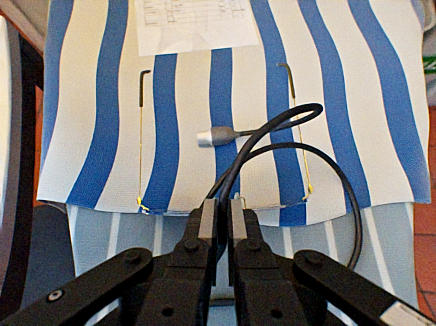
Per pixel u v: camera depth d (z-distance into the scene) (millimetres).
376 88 254
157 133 232
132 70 257
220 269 192
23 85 307
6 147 258
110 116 237
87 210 206
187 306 58
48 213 756
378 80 258
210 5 291
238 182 216
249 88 252
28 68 325
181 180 215
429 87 1197
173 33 275
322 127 237
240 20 284
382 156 228
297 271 78
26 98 305
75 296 67
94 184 211
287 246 199
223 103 245
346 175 220
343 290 69
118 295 72
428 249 1057
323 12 291
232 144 229
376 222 207
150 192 210
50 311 64
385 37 277
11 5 1169
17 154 267
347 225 206
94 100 242
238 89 251
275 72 260
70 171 212
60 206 259
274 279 72
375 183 218
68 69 252
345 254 198
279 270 83
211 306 179
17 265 244
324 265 78
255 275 74
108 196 209
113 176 215
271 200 210
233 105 245
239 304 88
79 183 209
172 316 55
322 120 240
